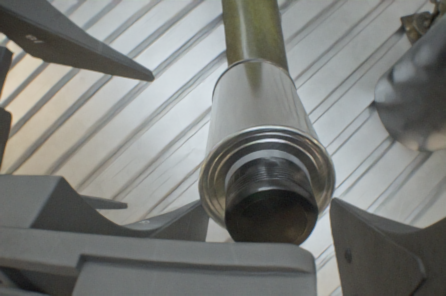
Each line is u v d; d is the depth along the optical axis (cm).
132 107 33.1
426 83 21.4
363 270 10.0
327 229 29.6
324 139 30.9
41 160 33.2
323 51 32.2
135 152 32.3
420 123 24.6
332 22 32.6
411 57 23.2
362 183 29.9
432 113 22.3
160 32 35.1
